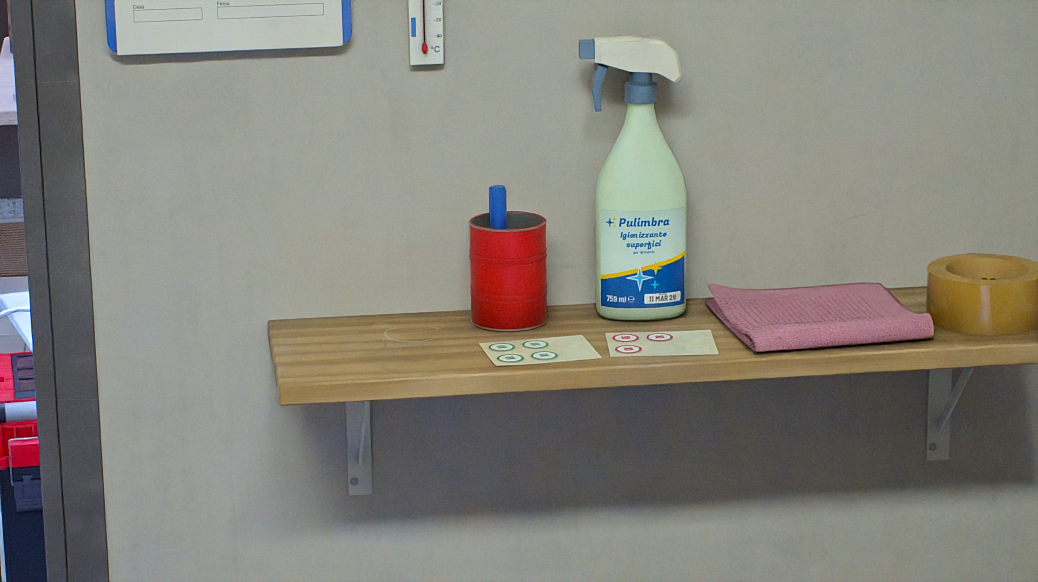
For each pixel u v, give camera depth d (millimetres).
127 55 2519
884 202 2661
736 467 2716
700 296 2661
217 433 2632
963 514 2765
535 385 2440
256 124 2553
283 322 2595
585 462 2693
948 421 2731
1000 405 2737
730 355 2473
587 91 2589
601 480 2700
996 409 2738
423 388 2426
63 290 2566
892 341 2496
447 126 2579
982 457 2750
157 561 2659
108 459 2624
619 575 2731
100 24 2508
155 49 2504
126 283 2578
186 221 2570
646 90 2529
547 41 2570
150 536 2651
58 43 2501
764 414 2705
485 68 2569
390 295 2617
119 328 2589
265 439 2640
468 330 2561
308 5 2513
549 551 2713
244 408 2628
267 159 2564
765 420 2707
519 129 2590
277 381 2430
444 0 2546
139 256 2573
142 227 2566
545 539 2709
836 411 2715
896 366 2483
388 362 2466
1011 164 2668
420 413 2655
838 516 2746
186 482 2641
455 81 2568
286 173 2570
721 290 2609
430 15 2536
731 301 2590
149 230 2567
